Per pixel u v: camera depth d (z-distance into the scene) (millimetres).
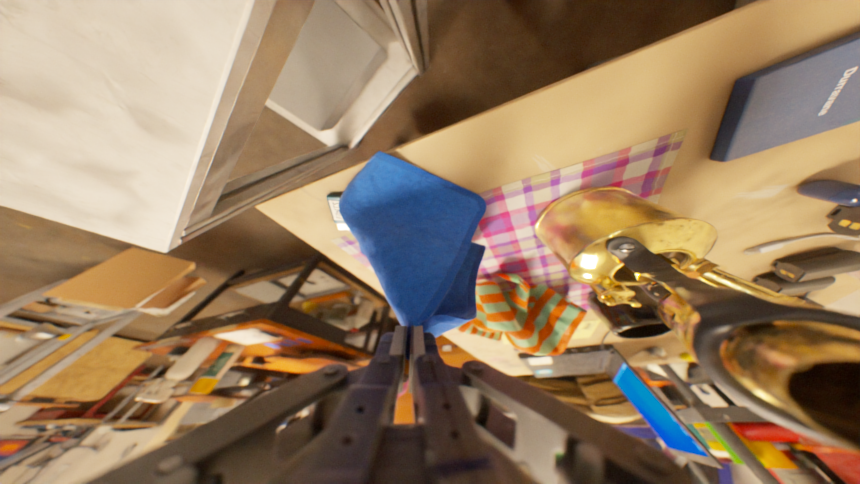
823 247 281
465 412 55
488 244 269
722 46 132
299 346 941
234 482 50
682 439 465
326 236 257
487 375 78
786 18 123
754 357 57
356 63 467
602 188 199
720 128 166
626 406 1023
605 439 53
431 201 209
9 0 97
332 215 223
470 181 202
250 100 153
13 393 1036
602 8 557
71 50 110
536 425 60
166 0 98
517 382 74
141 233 211
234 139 174
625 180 202
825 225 250
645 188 209
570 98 152
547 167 192
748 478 1377
